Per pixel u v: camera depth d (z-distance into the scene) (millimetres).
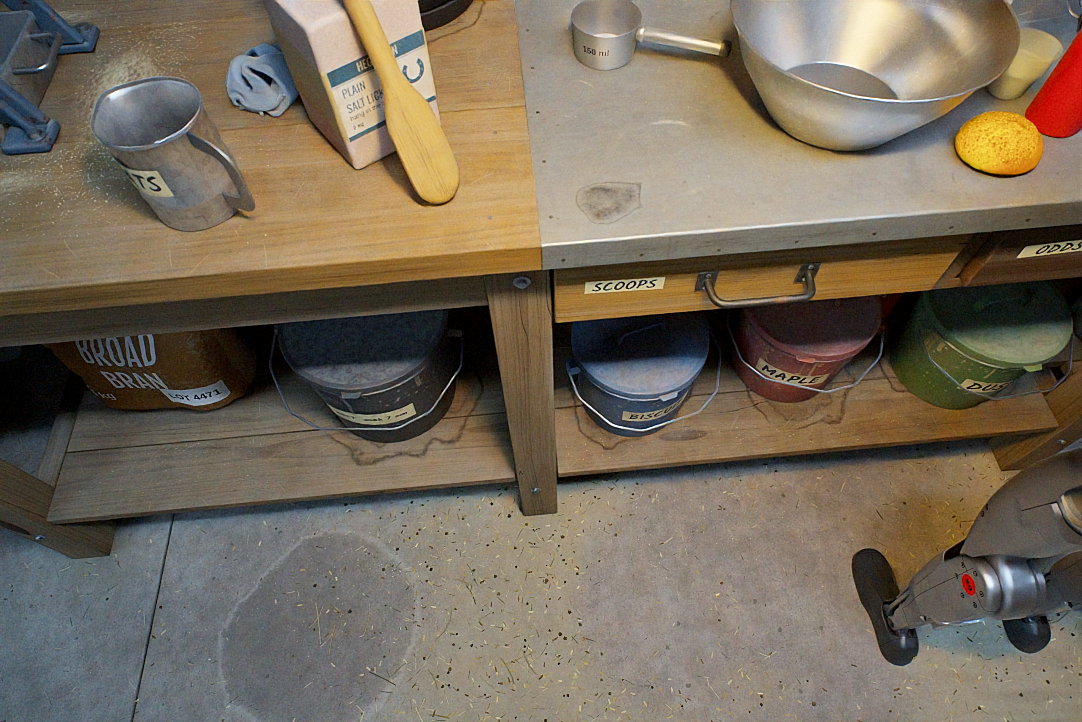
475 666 1230
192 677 1232
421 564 1327
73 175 685
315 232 637
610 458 1213
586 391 1165
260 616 1284
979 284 780
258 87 717
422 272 640
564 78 743
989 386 1146
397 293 724
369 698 1207
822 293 767
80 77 767
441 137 619
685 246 639
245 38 798
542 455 1111
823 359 1089
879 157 668
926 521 1346
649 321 1089
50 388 1556
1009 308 1119
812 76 731
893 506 1364
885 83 720
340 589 1306
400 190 663
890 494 1377
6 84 672
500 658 1235
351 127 632
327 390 1032
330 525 1372
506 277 704
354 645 1253
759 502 1375
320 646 1254
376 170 678
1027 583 895
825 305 1132
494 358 1328
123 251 631
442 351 1102
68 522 1193
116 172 686
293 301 720
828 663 1218
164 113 623
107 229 646
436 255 621
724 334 1345
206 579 1323
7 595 1316
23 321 708
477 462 1216
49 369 1583
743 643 1238
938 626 1044
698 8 804
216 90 749
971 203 633
